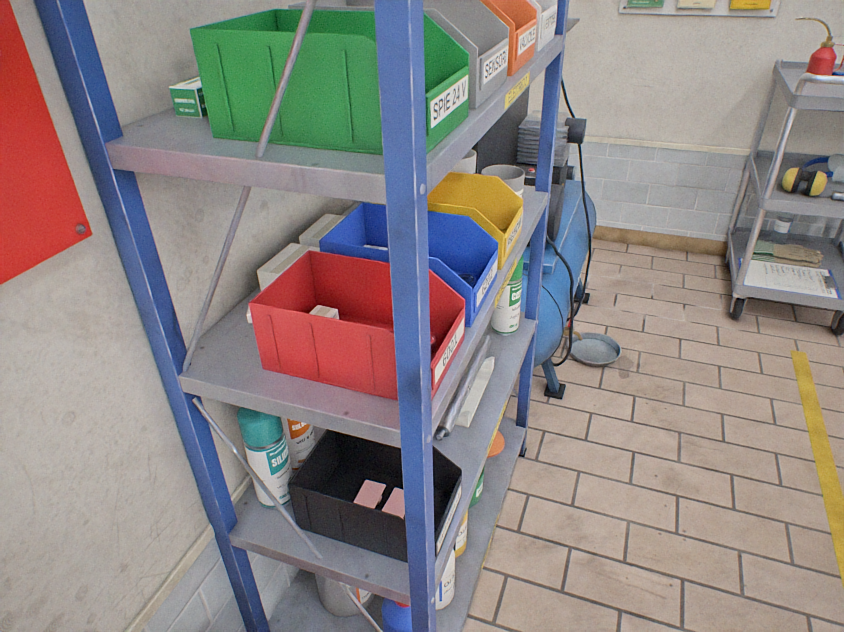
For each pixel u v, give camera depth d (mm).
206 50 582
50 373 652
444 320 842
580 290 2391
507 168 1196
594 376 2022
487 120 717
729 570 1419
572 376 2025
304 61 553
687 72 2378
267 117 555
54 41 577
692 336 2200
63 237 615
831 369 2027
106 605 793
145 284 719
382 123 504
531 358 1539
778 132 2377
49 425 662
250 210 939
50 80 595
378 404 742
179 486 892
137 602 849
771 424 1817
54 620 716
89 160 644
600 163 2673
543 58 981
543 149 1248
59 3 554
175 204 785
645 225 2749
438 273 844
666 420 1841
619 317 2313
